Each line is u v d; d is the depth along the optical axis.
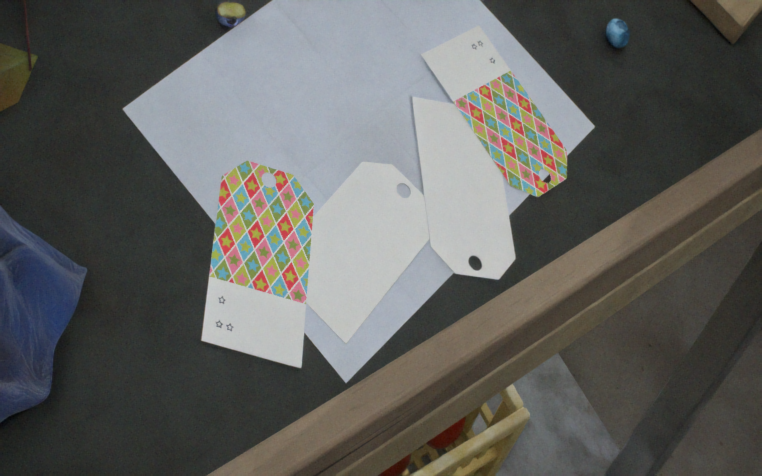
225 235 0.695
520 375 0.761
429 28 0.820
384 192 0.744
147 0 0.758
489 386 0.733
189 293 0.673
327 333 0.687
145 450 0.623
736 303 1.348
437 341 0.673
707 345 1.395
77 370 0.631
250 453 0.609
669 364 1.984
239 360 0.664
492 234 0.755
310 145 0.744
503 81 0.815
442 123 0.782
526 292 0.707
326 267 0.706
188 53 0.749
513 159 0.787
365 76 0.783
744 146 0.823
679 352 2.002
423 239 0.737
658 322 2.017
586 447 1.585
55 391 0.622
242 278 0.686
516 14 0.853
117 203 0.685
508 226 0.762
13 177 0.671
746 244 2.164
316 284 0.699
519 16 0.853
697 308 2.058
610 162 0.816
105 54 0.729
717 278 2.104
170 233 0.687
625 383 1.939
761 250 1.305
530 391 1.598
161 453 0.625
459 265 0.736
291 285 0.693
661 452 1.490
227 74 0.749
